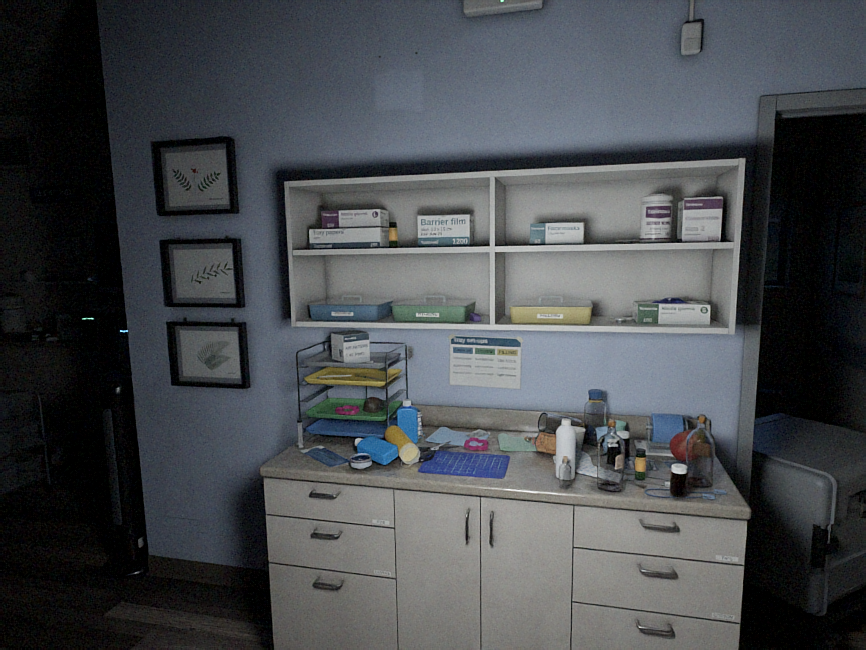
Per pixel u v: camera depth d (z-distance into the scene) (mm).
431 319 2206
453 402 2526
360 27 2385
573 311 2070
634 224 2226
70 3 3237
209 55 2568
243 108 2565
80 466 4670
